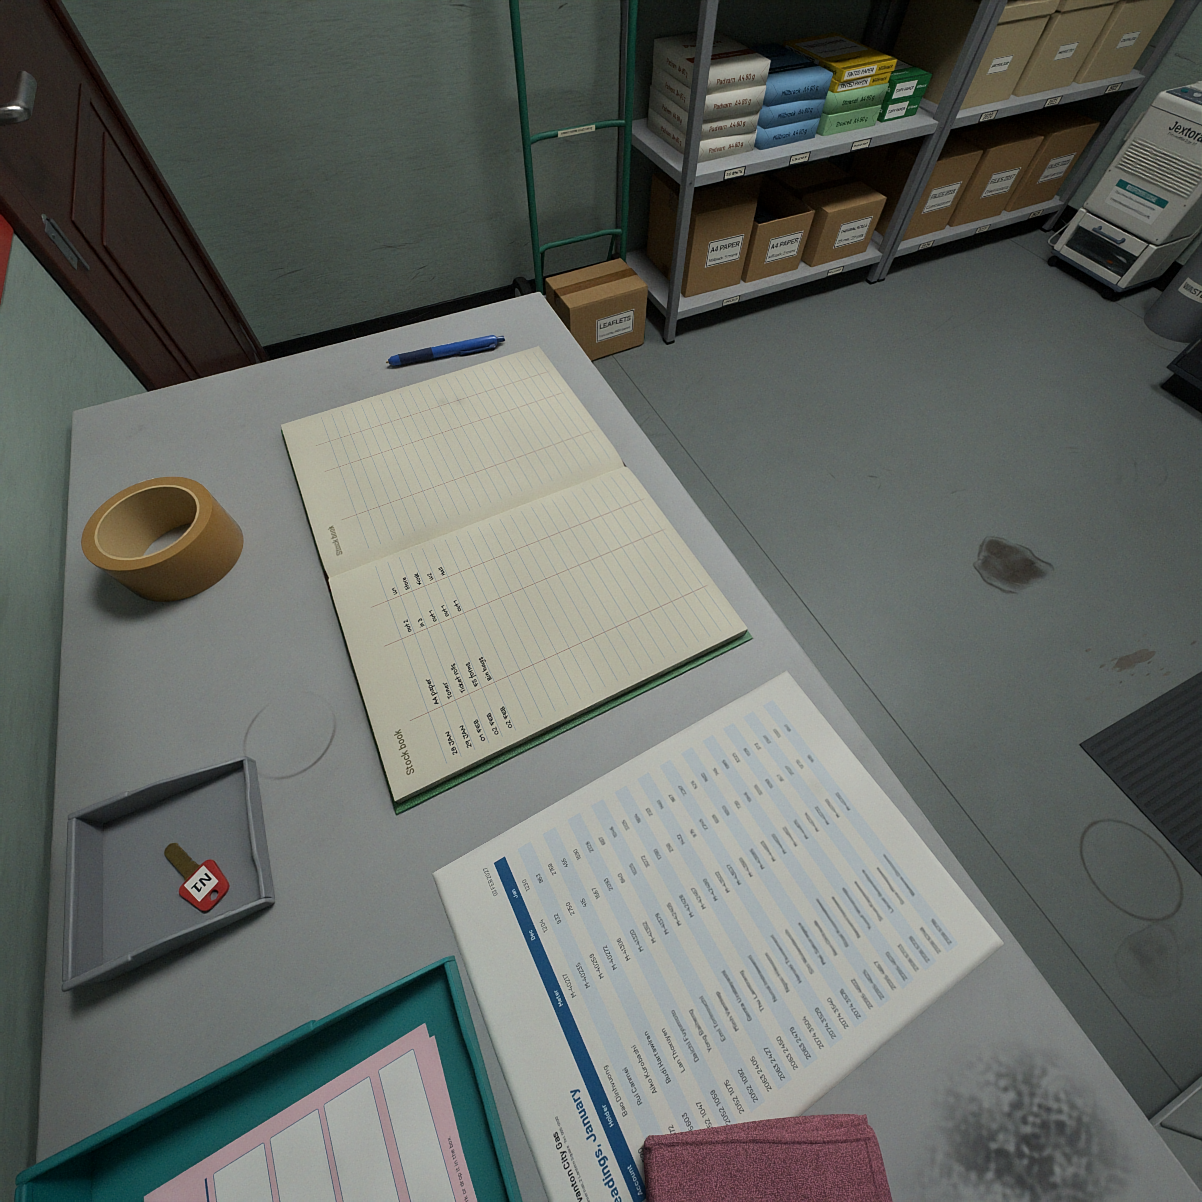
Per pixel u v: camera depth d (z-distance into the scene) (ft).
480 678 1.363
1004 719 4.254
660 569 1.534
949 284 7.433
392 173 5.456
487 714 1.314
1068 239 7.357
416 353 2.046
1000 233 8.147
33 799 1.260
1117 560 5.043
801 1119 0.952
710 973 1.077
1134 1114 0.971
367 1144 0.932
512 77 5.272
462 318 2.225
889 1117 0.969
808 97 5.351
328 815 1.232
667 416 6.058
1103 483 5.540
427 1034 1.008
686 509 1.699
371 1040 1.009
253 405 1.950
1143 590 4.872
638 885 1.157
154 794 1.199
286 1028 1.034
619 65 5.561
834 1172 0.887
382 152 5.294
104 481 1.759
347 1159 0.922
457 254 6.306
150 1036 1.028
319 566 1.586
